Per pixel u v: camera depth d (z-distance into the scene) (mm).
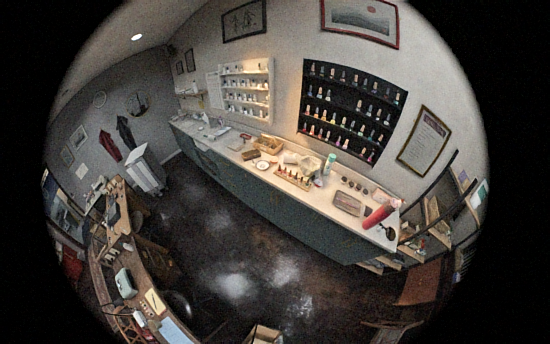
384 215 467
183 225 1550
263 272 1186
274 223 1497
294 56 607
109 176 1340
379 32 173
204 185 2055
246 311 848
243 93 1083
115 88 810
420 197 478
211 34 719
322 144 940
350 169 873
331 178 935
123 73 781
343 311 711
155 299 371
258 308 880
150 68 1193
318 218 857
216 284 1056
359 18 176
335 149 888
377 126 564
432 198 361
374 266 933
